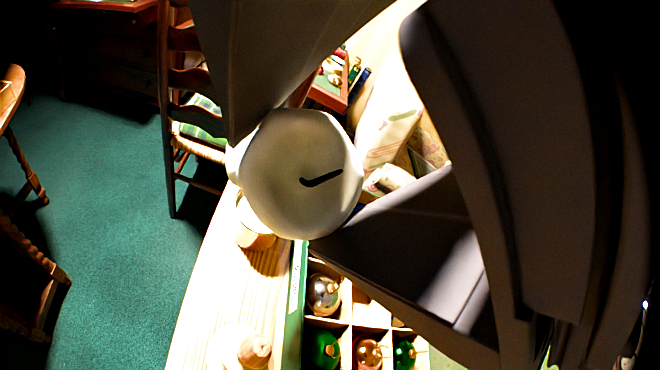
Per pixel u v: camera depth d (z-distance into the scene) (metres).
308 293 0.300
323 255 0.081
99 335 0.626
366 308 0.385
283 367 0.274
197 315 0.268
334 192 0.085
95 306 0.662
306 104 1.585
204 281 0.292
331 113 1.295
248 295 0.312
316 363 0.254
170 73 0.462
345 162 0.080
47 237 0.619
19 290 0.451
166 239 0.943
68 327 0.557
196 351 0.248
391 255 0.058
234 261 0.325
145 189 0.984
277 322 0.313
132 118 1.103
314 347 0.260
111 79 0.949
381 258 0.060
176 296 0.863
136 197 0.944
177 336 0.248
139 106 1.163
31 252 0.373
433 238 0.052
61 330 0.533
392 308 0.055
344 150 0.078
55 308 0.548
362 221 0.081
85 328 0.602
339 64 0.954
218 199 1.159
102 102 1.031
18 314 0.359
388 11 0.992
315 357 0.255
